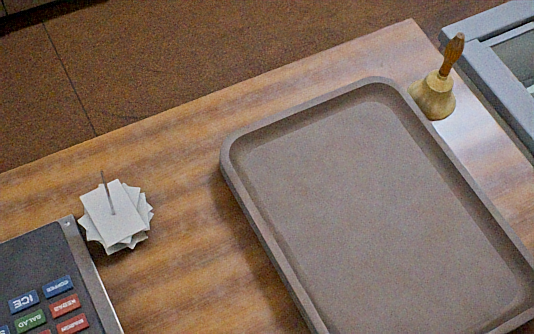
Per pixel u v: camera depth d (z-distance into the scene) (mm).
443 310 890
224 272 922
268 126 999
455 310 891
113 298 892
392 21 2420
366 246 929
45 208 950
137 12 2352
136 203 931
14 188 963
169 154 1010
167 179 988
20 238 865
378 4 2457
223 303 900
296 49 2321
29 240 862
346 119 1035
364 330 869
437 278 913
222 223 959
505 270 926
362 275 907
